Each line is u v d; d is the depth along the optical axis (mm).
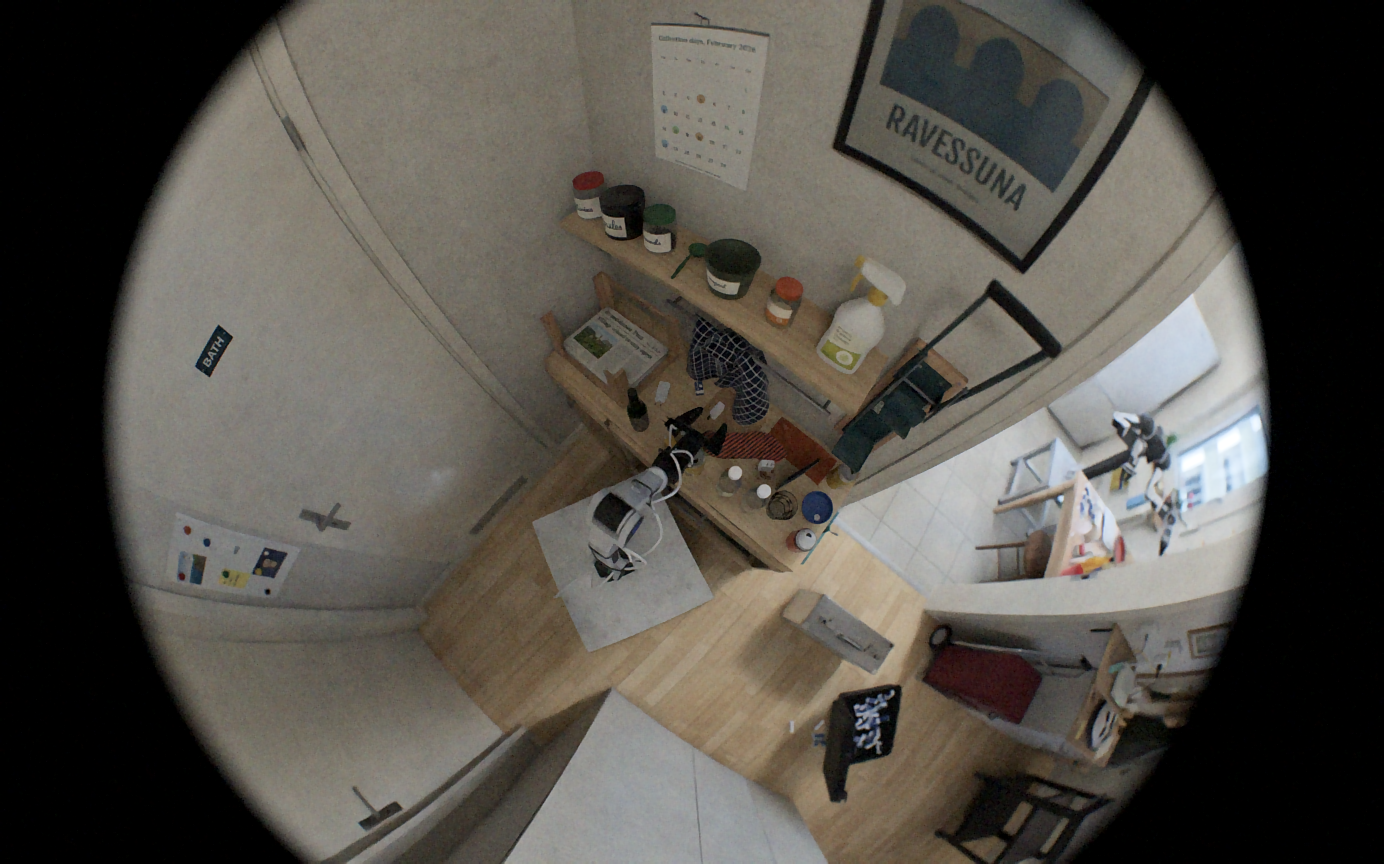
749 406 922
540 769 786
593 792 580
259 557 463
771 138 483
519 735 1163
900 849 784
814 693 1370
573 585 933
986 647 1032
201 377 210
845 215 518
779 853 570
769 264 744
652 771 844
